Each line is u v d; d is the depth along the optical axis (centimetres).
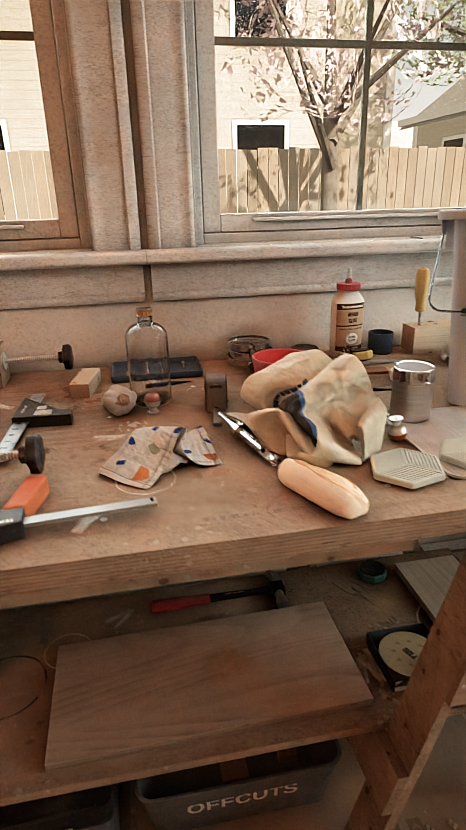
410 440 87.3
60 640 124.1
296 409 80.7
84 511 67.4
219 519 68.2
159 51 110.2
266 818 117.1
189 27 117.3
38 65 115.3
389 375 119.7
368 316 141.4
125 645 119.9
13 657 119.8
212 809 112.4
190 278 127.8
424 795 120.8
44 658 119.3
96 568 62.0
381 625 126.3
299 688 108.6
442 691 90.6
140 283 126.2
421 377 90.3
